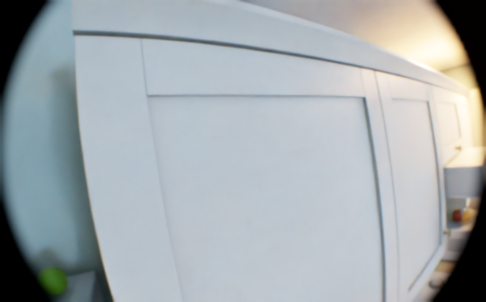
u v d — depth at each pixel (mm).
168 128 248
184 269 242
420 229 602
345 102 433
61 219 407
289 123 346
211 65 275
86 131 199
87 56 203
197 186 260
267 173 315
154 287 216
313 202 358
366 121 469
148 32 232
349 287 395
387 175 485
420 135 651
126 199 212
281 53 347
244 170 295
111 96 213
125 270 204
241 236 284
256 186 303
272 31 310
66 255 403
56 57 423
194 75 262
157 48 241
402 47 1200
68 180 422
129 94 222
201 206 260
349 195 412
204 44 273
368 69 496
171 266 228
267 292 297
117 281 198
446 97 898
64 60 432
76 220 422
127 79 222
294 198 337
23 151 380
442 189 731
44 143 403
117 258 201
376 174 465
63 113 427
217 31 271
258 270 292
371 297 436
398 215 504
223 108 287
